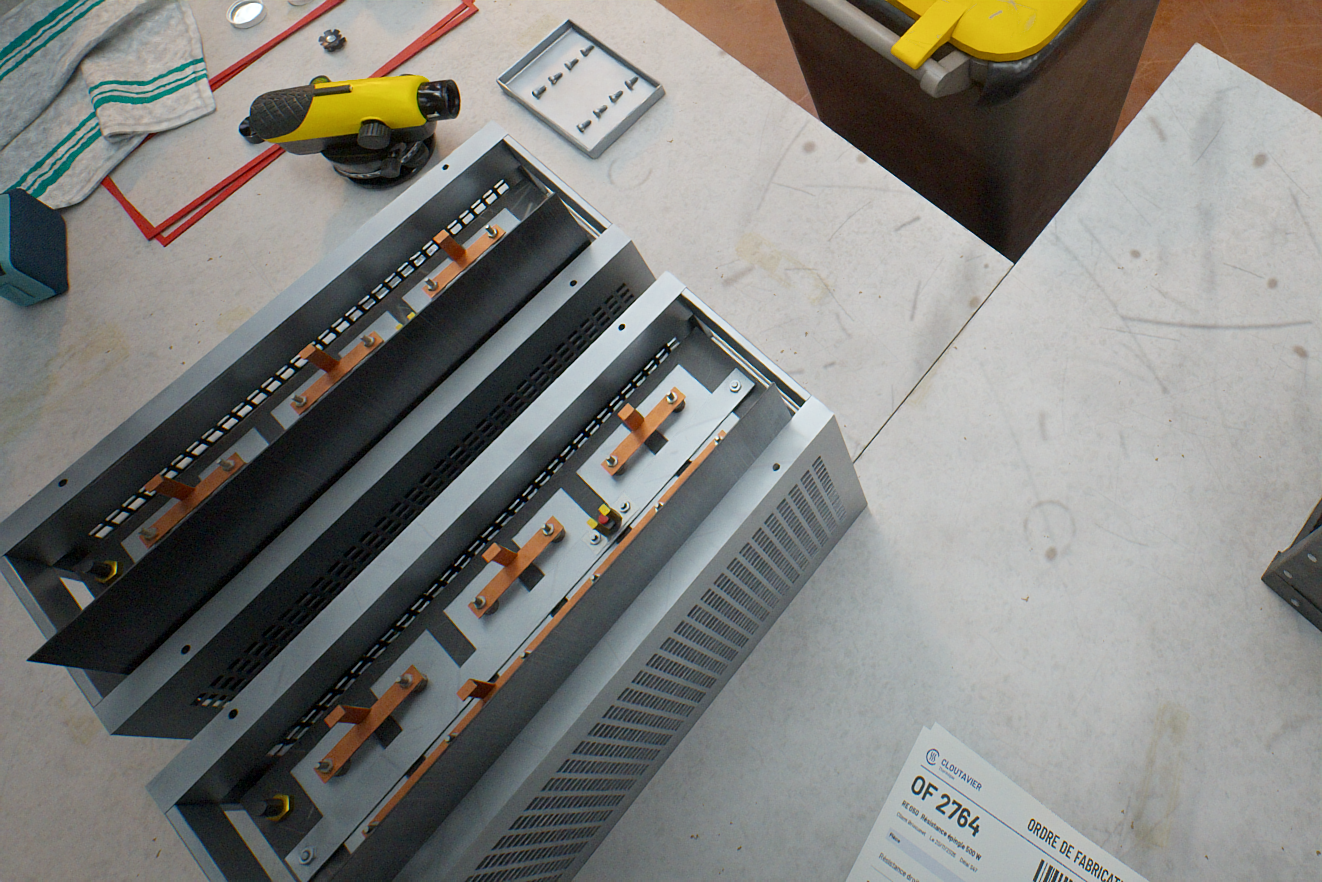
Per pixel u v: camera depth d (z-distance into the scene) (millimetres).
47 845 845
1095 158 1964
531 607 726
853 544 975
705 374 824
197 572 665
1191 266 1134
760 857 844
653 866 840
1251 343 1087
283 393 813
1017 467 1015
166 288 1111
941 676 916
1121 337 1089
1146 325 1097
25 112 1212
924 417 1041
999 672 918
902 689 911
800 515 821
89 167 1180
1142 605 949
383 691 700
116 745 883
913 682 914
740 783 872
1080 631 937
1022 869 839
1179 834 855
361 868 560
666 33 1303
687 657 773
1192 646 931
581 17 1316
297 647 668
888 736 891
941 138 1466
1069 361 1074
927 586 956
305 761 678
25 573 699
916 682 914
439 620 727
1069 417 1043
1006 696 908
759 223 1159
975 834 852
